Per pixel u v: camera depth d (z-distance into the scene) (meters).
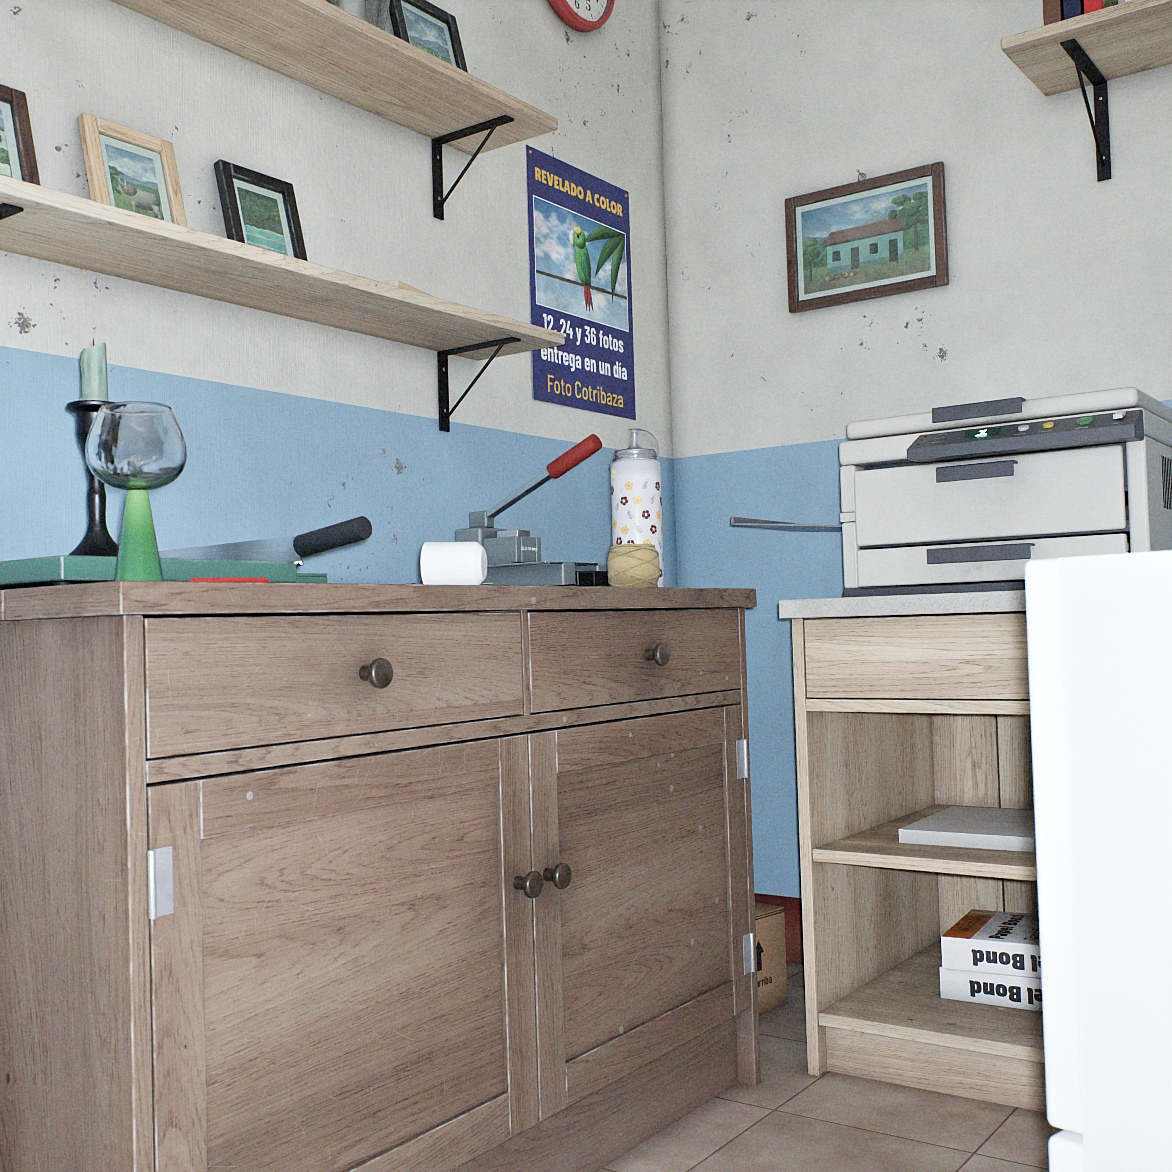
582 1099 1.684
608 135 2.734
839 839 2.127
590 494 2.622
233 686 1.214
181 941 1.154
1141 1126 0.803
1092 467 1.887
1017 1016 1.989
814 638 2.043
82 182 1.700
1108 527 1.874
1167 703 0.790
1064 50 2.218
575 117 2.636
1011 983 2.033
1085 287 2.373
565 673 1.643
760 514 2.760
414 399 2.207
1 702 1.233
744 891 2.000
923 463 2.089
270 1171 1.234
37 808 1.196
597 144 2.699
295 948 1.271
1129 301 2.328
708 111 2.845
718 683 1.962
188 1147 1.151
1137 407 1.897
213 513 1.849
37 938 1.195
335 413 2.053
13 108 1.602
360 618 1.353
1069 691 0.838
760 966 2.371
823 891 2.076
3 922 1.229
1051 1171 0.847
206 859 1.189
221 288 1.806
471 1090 1.474
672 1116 1.859
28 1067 1.202
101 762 1.138
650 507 2.008
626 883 1.748
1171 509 1.987
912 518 2.047
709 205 2.842
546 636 1.614
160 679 1.148
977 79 2.494
